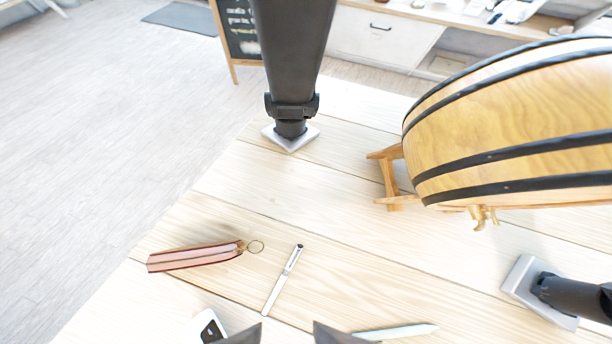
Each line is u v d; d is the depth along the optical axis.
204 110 1.344
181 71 1.516
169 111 1.331
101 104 1.341
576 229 0.314
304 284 0.268
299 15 0.103
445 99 0.175
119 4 1.931
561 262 0.291
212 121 1.302
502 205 0.225
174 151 1.189
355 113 0.413
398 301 0.263
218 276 0.270
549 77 0.127
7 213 0.995
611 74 0.113
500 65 0.151
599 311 0.203
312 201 0.322
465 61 1.514
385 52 1.442
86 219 0.993
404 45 1.353
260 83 1.481
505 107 0.136
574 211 0.328
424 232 0.305
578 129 0.111
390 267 0.281
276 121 0.313
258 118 0.399
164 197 1.057
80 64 1.518
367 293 0.266
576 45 0.131
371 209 0.319
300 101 0.217
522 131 0.126
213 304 0.255
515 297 0.260
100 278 0.879
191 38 1.713
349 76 1.548
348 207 0.319
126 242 0.950
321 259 0.283
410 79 1.553
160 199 1.051
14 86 1.393
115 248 0.936
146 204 1.037
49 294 0.846
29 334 0.784
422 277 0.277
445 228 0.308
